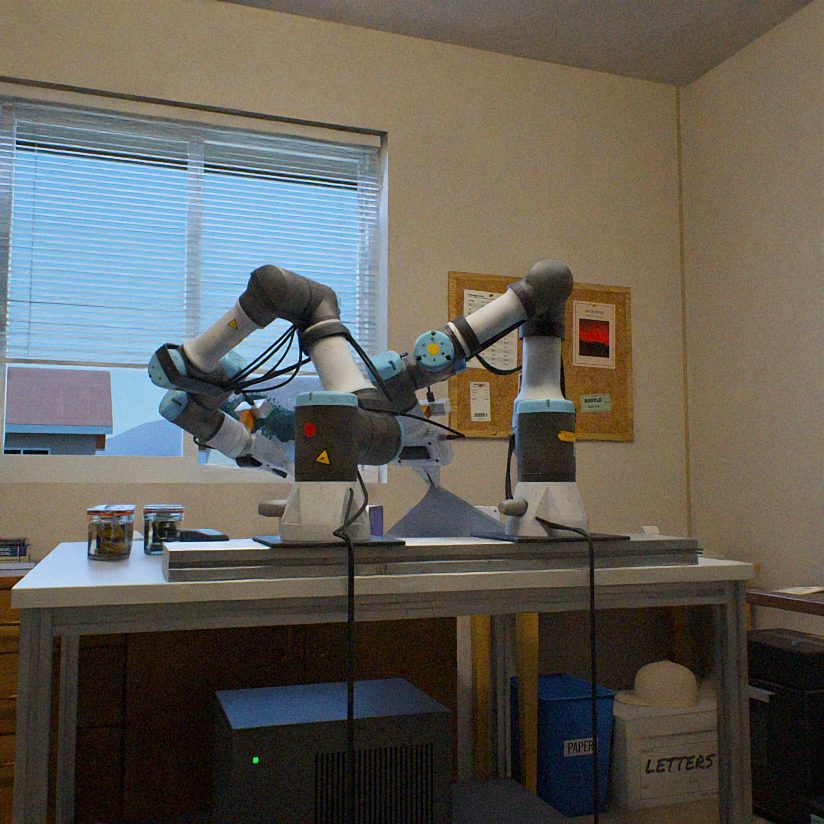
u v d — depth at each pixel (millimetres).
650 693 2735
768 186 2903
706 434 3159
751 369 2953
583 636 3001
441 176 2956
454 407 2883
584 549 1295
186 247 2690
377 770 1623
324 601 1166
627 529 3095
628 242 3193
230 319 1356
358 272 2962
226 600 1118
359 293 2860
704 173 3211
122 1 2638
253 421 1598
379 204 2963
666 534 3149
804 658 2339
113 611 1083
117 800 1997
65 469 2563
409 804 1636
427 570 1217
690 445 3215
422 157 2937
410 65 2949
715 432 3114
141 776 2018
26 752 1041
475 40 2982
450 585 1213
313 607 1169
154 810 2022
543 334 1470
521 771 2478
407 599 1202
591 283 3125
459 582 1217
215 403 1505
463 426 2897
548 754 2495
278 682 2142
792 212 2800
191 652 2078
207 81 2707
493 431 2924
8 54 2515
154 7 2669
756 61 2973
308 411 1228
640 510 3120
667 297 3232
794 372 2772
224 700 1758
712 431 3129
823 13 2703
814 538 2677
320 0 2738
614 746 2627
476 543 1243
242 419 1599
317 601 1163
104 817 1985
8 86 2522
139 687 2032
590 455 3067
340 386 1361
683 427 3211
